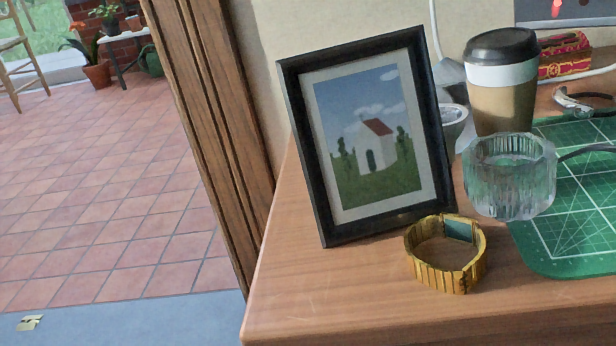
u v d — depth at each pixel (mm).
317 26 717
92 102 3323
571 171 433
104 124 2860
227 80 744
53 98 3641
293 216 466
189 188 1949
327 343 345
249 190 834
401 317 334
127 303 1409
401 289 356
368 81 393
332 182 407
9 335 1387
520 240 370
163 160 2241
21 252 1779
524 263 353
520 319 324
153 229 1734
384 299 351
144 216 1827
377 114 400
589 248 348
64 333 1349
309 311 355
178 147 2334
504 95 439
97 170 2293
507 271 350
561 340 347
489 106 451
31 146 2788
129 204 1933
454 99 599
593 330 341
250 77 760
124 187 2075
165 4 700
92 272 1581
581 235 361
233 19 720
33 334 1371
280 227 455
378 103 398
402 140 406
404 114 402
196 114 778
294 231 445
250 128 778
